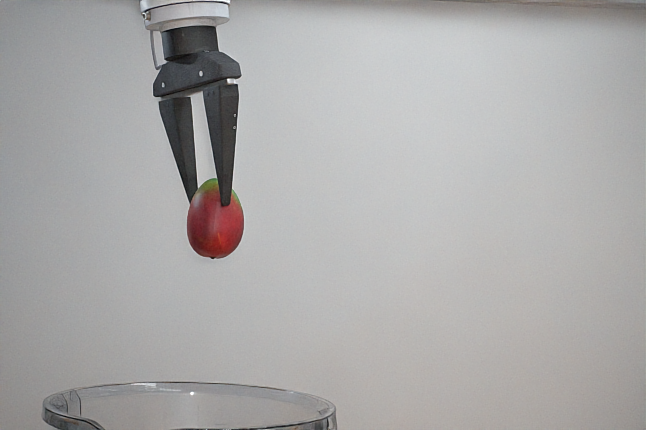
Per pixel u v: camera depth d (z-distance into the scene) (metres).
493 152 1.583
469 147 1.582
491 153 1.583
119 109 1.574
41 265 1.568
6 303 1.566
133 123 1.574
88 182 1.571
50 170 1.571
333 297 1.575
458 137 1.582
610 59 1.588
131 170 1.573
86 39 1.575
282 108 1.578
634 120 1.587
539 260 1.581
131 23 1.576
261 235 1.574
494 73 1.585
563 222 1.583
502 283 1.580
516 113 1.584
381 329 1.575
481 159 1.582
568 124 1.586
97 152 1.572
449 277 1.578
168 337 1.569
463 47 1.585
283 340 1.572
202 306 1.571
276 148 1.577
